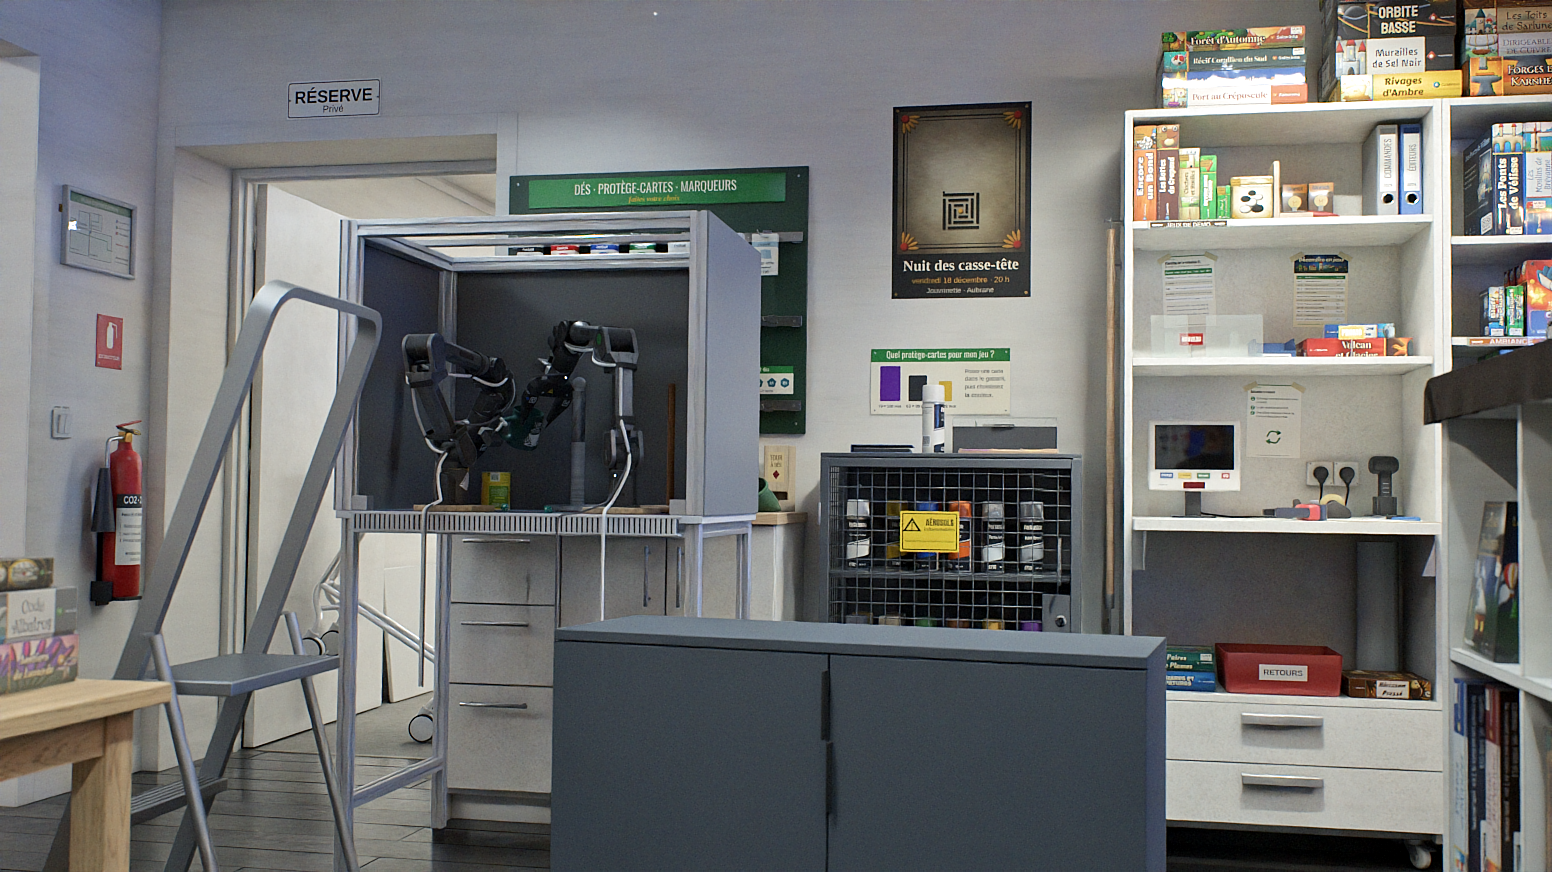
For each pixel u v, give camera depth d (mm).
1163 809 2467
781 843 2389
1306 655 3839
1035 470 4369
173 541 2214
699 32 4652
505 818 4241
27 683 1947
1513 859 1988
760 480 4154
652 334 4037
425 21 4840
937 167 4484
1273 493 4227
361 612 5653
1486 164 3869
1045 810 2247
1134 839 2201
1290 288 4240
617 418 3462
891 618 4056
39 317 4434
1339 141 4207
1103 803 2219
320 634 5867
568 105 4729
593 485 4051
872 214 4519
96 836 1967
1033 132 4432
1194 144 4263
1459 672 2136
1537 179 3785
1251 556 4232
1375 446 4177
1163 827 2467
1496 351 3813
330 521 5947
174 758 5009
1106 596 4045
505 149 4759
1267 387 4241
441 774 4055
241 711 2600
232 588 5297
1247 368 4010
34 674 1961
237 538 5315
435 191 7212
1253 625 4223
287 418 5592
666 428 4019
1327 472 4147
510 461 4099
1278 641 4208
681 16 4666
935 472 4427
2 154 4447
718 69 4635
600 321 4067
